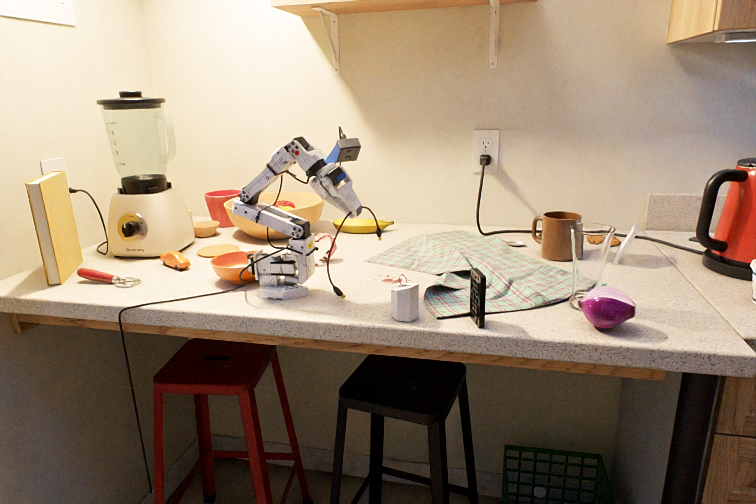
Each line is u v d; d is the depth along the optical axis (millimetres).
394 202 1521
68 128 1296
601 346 784
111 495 1503
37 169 1215
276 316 908
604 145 1346
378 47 1406
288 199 1546
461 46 1357
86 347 1385
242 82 1522
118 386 1510
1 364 1149
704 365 756
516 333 821
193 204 1679
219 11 1477
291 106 1509
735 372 749
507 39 1327
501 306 916
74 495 1368
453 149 1438
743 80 1235
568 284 1012
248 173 1602
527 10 1297
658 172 1335
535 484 1574
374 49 1409
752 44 1210
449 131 1426
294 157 926
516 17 1307
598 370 879
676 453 864
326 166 911
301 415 1824
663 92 1280
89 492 1419
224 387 1255
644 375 863
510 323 856
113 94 1439
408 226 1484
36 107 1205
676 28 1176
